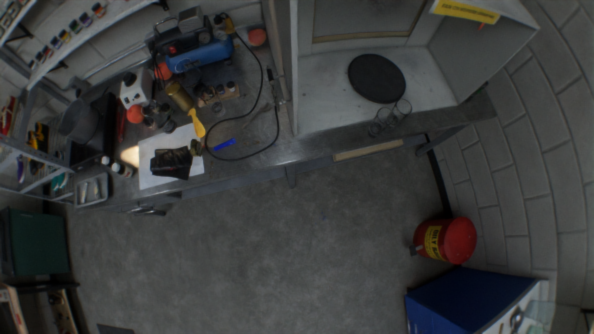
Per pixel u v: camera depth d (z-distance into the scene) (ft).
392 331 4.315
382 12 2.214
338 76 2.730
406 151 5.414
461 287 3.309
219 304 4.659
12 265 2.244
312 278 4.774
